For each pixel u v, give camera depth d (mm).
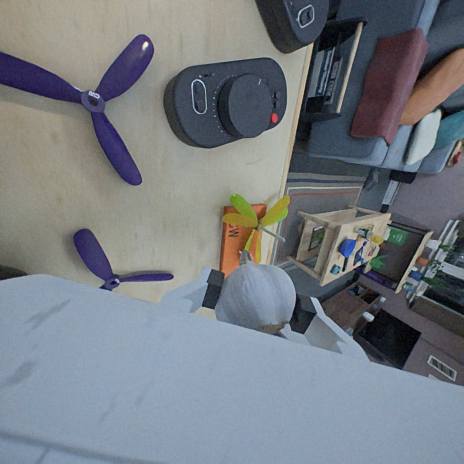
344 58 1045
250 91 153
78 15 121
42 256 155
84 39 126
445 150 1998
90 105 129
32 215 142
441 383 76
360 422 53
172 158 185
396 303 3174
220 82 156
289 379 58
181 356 55
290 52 209
